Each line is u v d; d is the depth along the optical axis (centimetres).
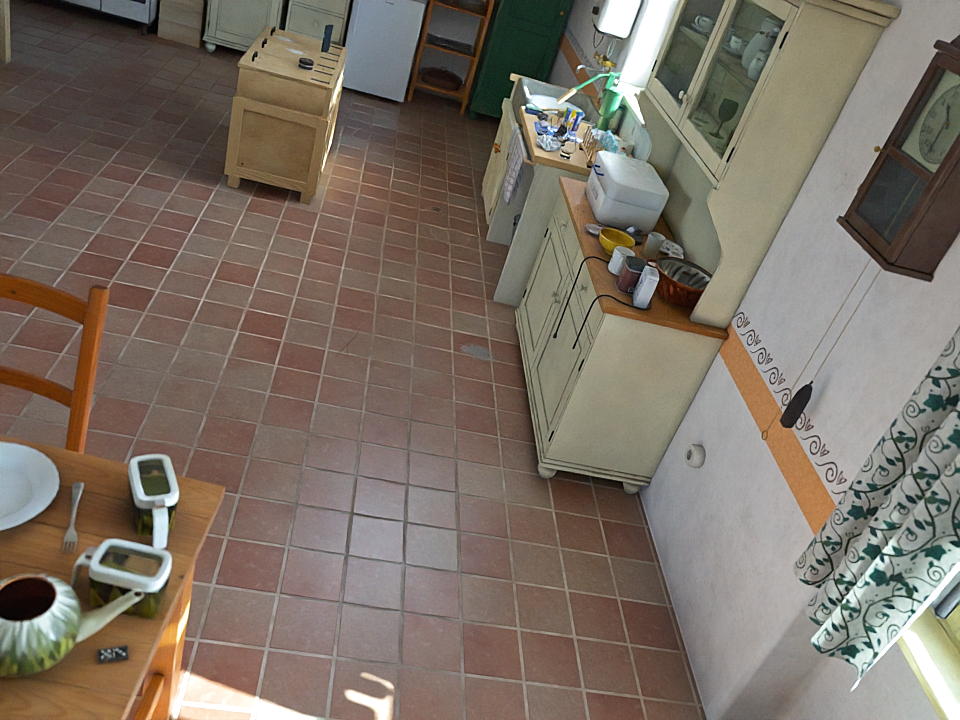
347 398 344.1
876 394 214.6
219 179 479.4
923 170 195.4
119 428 293.1
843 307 236.0
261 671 231.5
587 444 325.3
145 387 314.6
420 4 643.0
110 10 636.5
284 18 678.5
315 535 277.9
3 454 168.4
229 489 284.0
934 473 173.7
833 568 207.6
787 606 232.7
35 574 136.8
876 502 195.2
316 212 479.9
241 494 283.8
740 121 264.2
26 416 285.3
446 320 419.7
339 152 565.8
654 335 298.2
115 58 593.0
